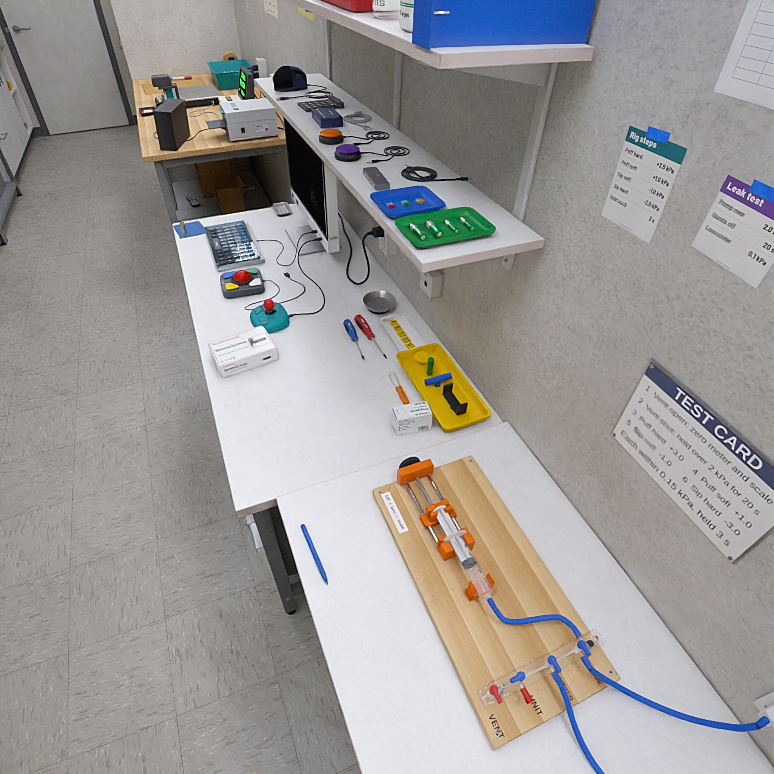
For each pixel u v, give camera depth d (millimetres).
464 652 824
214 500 1914
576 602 905
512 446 1171
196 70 3248
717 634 768
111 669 1470
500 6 631
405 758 729
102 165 4414
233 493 1087
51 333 2643
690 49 574
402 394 1302
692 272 656
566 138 803
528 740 747
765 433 616
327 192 1558
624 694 793
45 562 1711
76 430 2153
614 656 836
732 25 523
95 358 2501
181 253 1835
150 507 1884
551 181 864
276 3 2174
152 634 1549
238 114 2192
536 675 799
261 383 1339
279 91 1629
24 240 3391
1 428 2151
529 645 833
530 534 1005
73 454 2058
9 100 4297
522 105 879
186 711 1397
